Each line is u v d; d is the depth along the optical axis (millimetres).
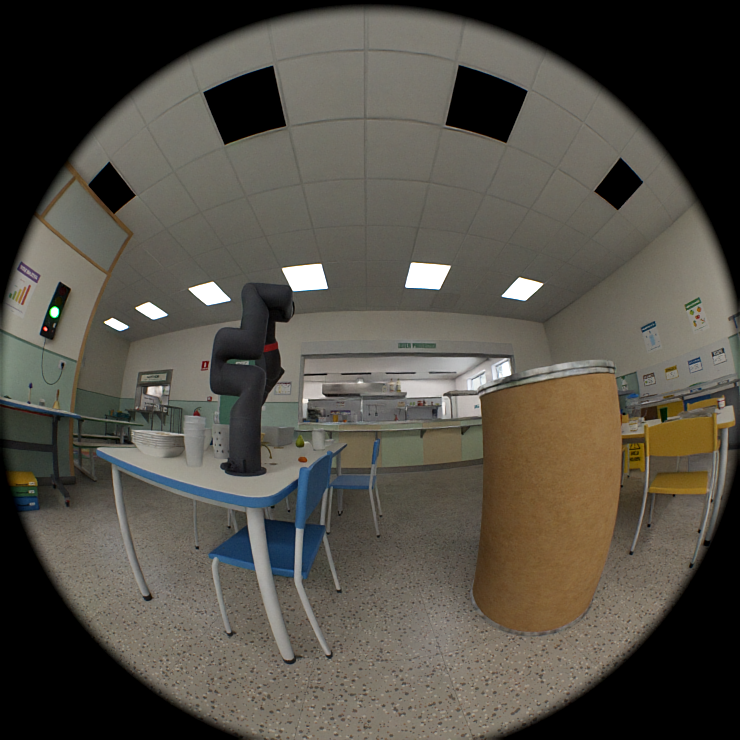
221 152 865
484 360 7001
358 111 773
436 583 705
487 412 672
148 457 445
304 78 438
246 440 507
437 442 3450
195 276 2361
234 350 531
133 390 3527
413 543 1129
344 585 730
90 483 783
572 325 3083
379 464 3370
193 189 1104
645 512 465
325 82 500
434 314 3937
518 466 501
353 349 3746
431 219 1894
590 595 233
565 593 267
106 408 2937
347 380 9721
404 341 3790
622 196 676
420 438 3463
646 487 375
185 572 535
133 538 556
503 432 574
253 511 374
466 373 8586
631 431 633
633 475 979
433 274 2847
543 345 3872
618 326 1970
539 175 1032
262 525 380
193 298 2861
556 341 3613
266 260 2407
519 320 3977
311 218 1864
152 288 2261
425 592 652
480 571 552
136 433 450
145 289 2212
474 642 318
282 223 1865
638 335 1584
